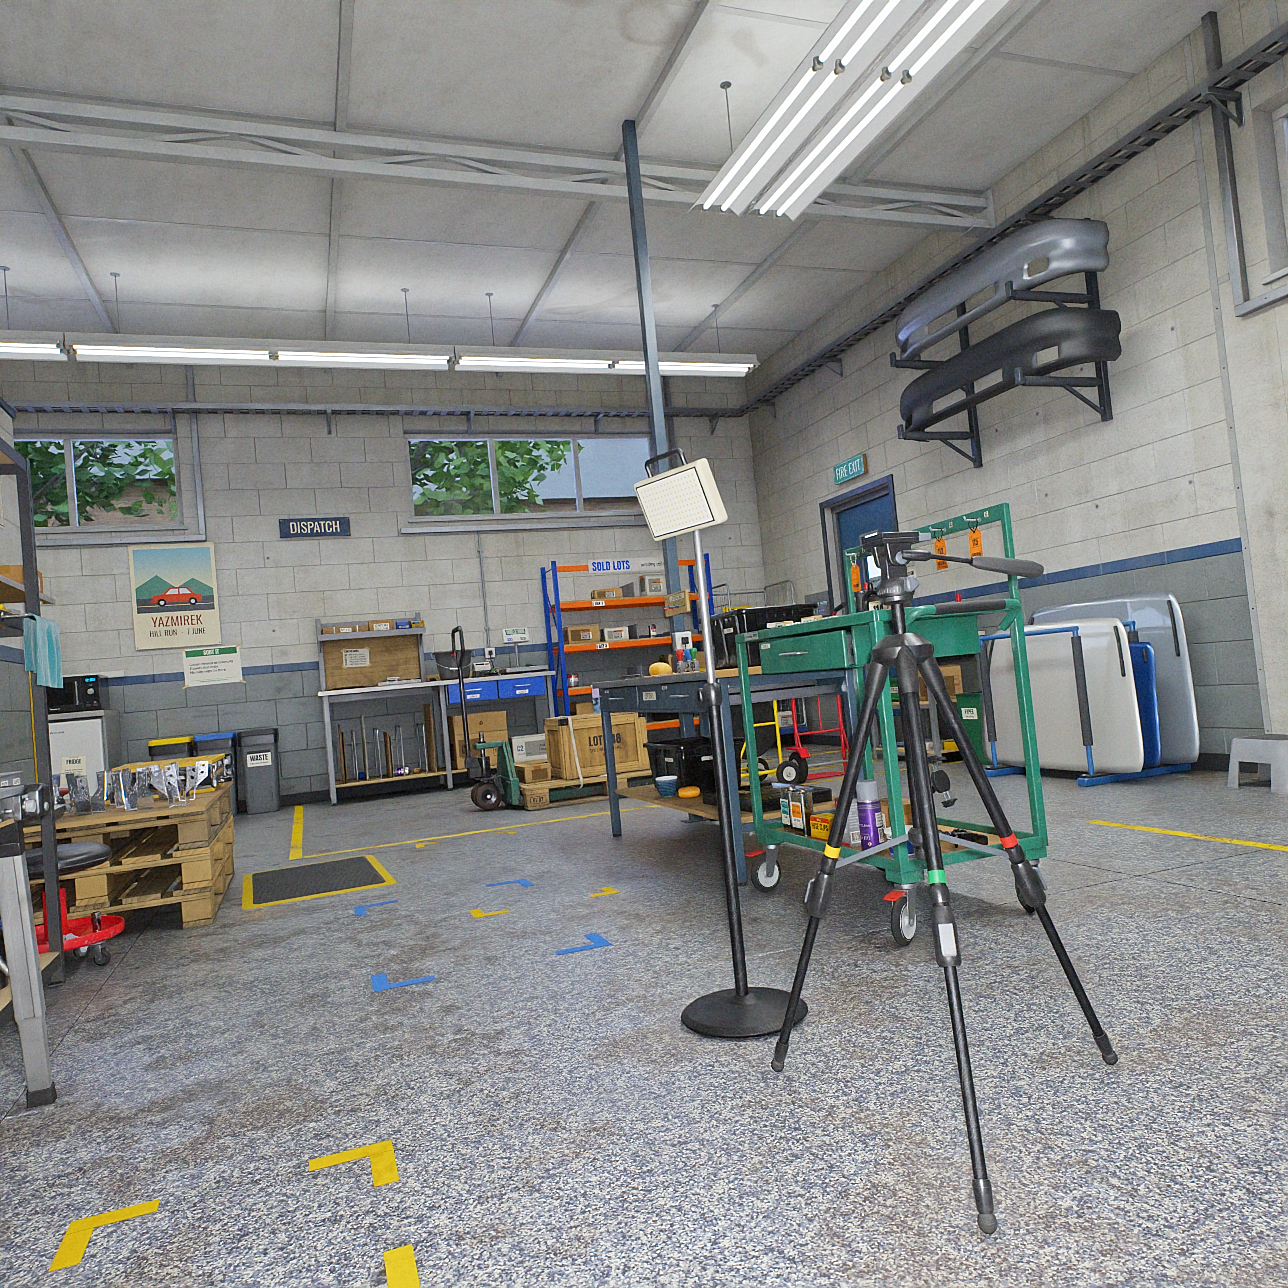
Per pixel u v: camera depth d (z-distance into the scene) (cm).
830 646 270.7
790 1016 175.5
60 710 698.0
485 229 608.2
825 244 677.6
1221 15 463.4
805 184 488.8
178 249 597.4
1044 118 543.4
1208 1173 132.6
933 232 672.7
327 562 811.9
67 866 300.4
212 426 788.8
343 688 754.6
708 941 268.8
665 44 448.1
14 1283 134.3
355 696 806.0
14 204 531.2
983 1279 114.8
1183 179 488.2
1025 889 164.2
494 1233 134.3
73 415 754.9
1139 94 508.9
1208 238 477.3
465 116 488.5
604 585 895.0
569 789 621.4
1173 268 497.2
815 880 170.7
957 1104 159.0
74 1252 140.4
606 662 890.4
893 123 532.9
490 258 649.1
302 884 416.5
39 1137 182.0
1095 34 472.9
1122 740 476.6
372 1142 165.7
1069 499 574.1
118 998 270.2
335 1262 131.2
